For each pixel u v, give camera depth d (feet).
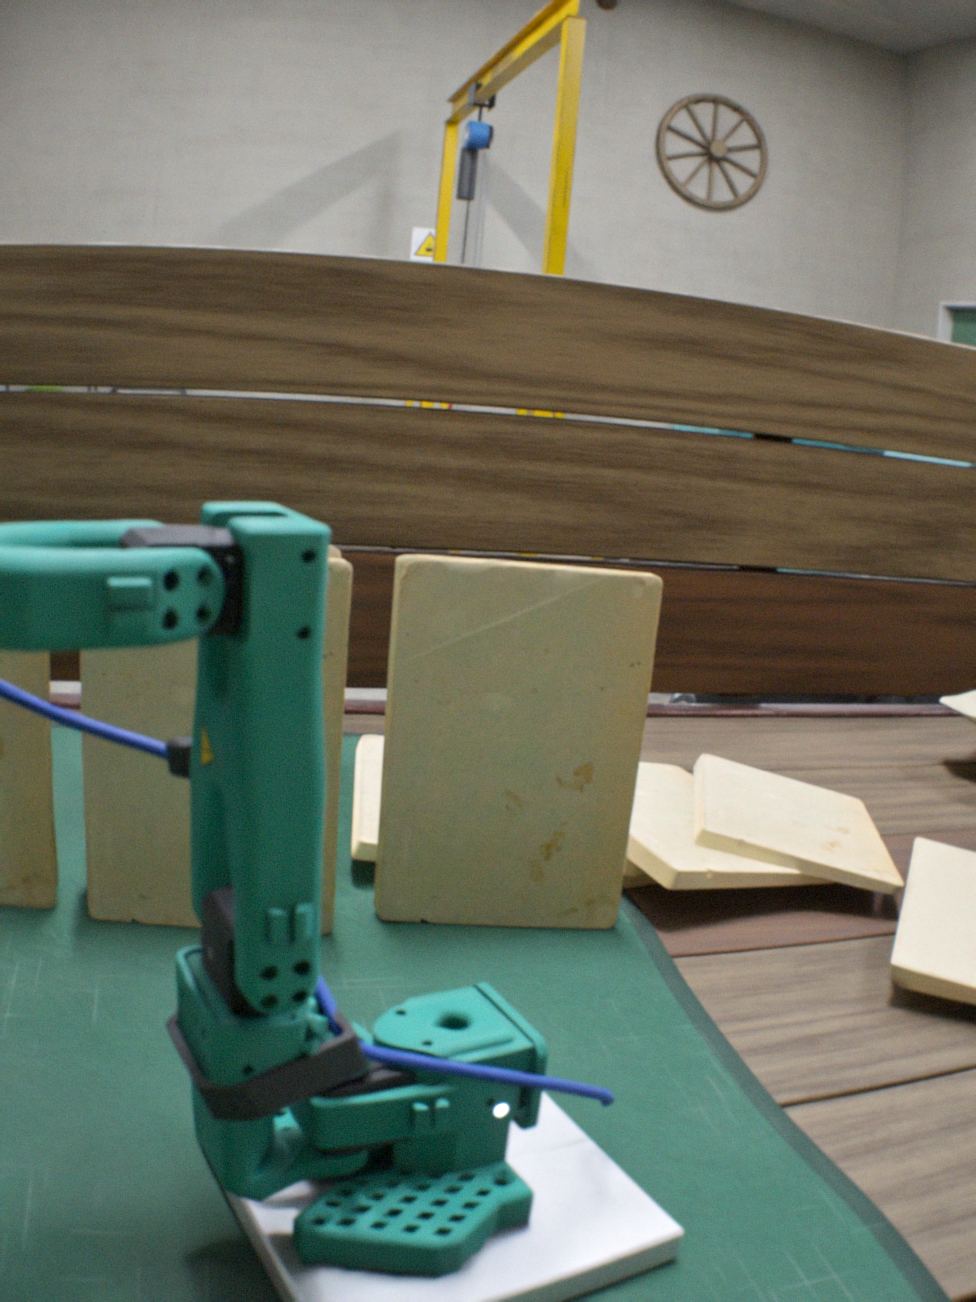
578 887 2.114
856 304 26.489
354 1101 1.167
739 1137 1.507
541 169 23.873
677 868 2.133
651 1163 1.444
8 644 0.841
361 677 3.355
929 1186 1.388
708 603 3.563
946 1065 1.702
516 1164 1.351
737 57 24.125
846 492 3.583
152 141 21.726
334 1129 1.166
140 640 0.888
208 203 22.402
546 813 2.070
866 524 3.632
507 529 3.345
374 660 3.351
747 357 3.382
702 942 2.123
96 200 21.785
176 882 1.966
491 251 24.128
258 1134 1.140
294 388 3.091
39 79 20.694
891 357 3.500
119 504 3.055
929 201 24.868
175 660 1.866
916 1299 1.154
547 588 1.966
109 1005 1.699
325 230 23.164
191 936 1.960
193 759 1.122
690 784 2.771
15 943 1.837
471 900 2.103
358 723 3.262
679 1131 1.519
